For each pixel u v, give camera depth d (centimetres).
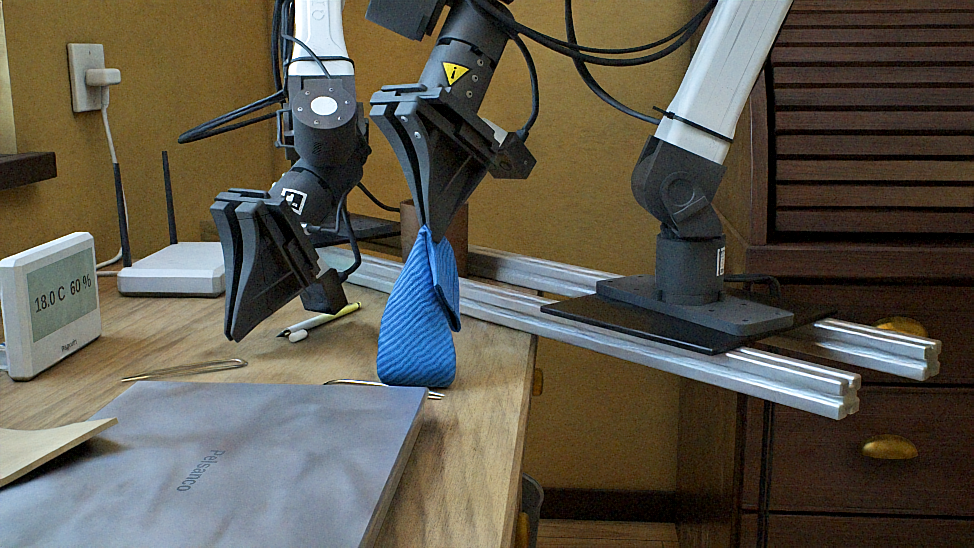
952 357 137.1
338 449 65.2
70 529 54.5
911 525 142.5
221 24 182.6
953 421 139.0
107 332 102.2
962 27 139.6
